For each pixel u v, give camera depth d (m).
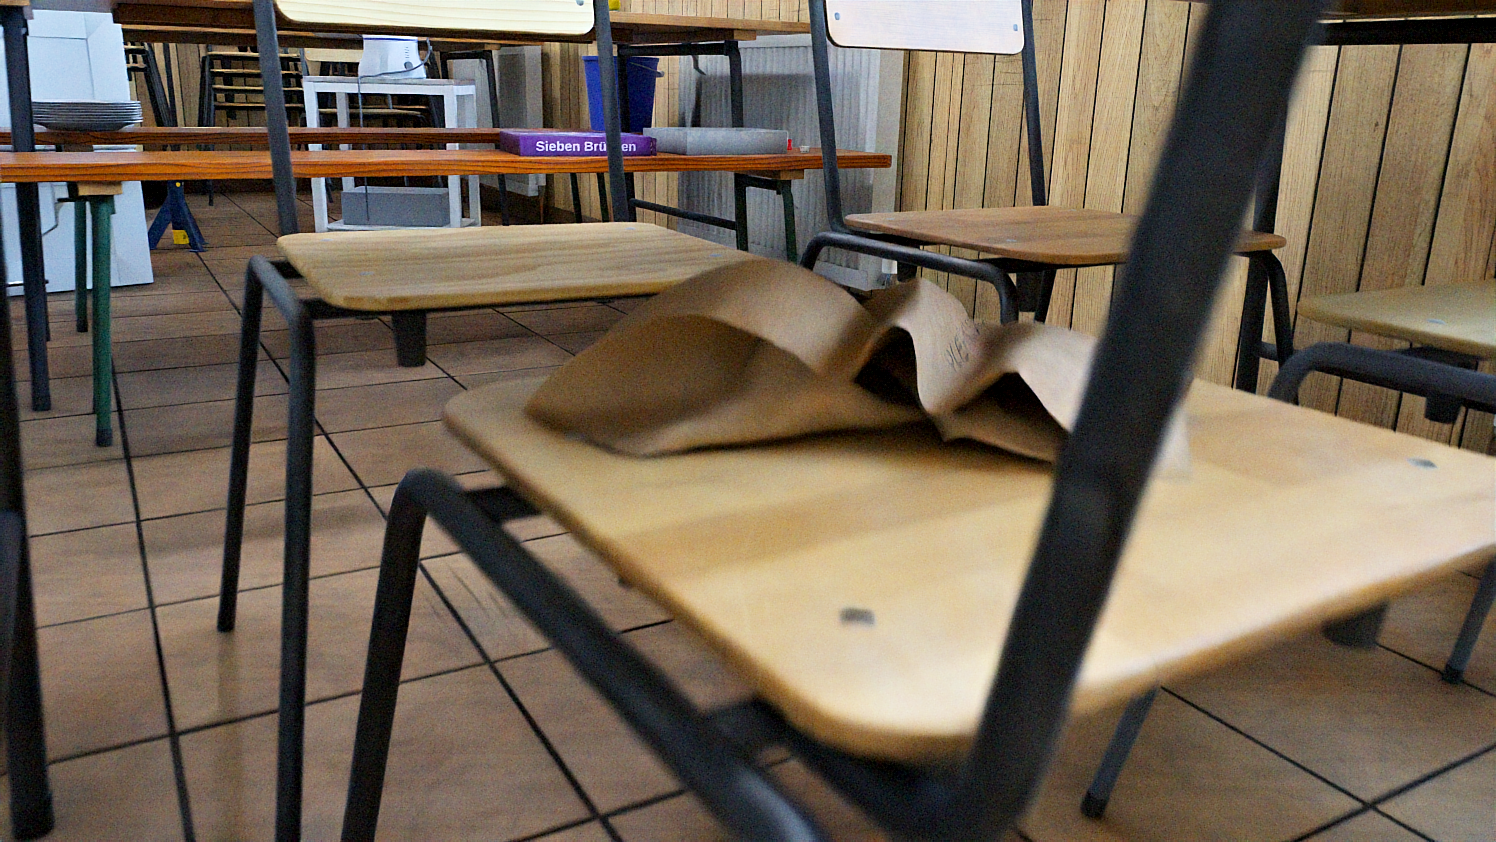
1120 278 0.198
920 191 2.671
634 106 3.267
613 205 1.254
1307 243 1.841
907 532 0.395
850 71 2.692
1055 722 0.235
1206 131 0.179
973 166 2.503
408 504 0.508
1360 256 1.766
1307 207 1.832
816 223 2.888
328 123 4.794
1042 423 0.496
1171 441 0.497
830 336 0.511
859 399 0.497
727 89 3.203
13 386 0.845
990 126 2.440
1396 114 1.690
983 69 2.438
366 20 1.125
